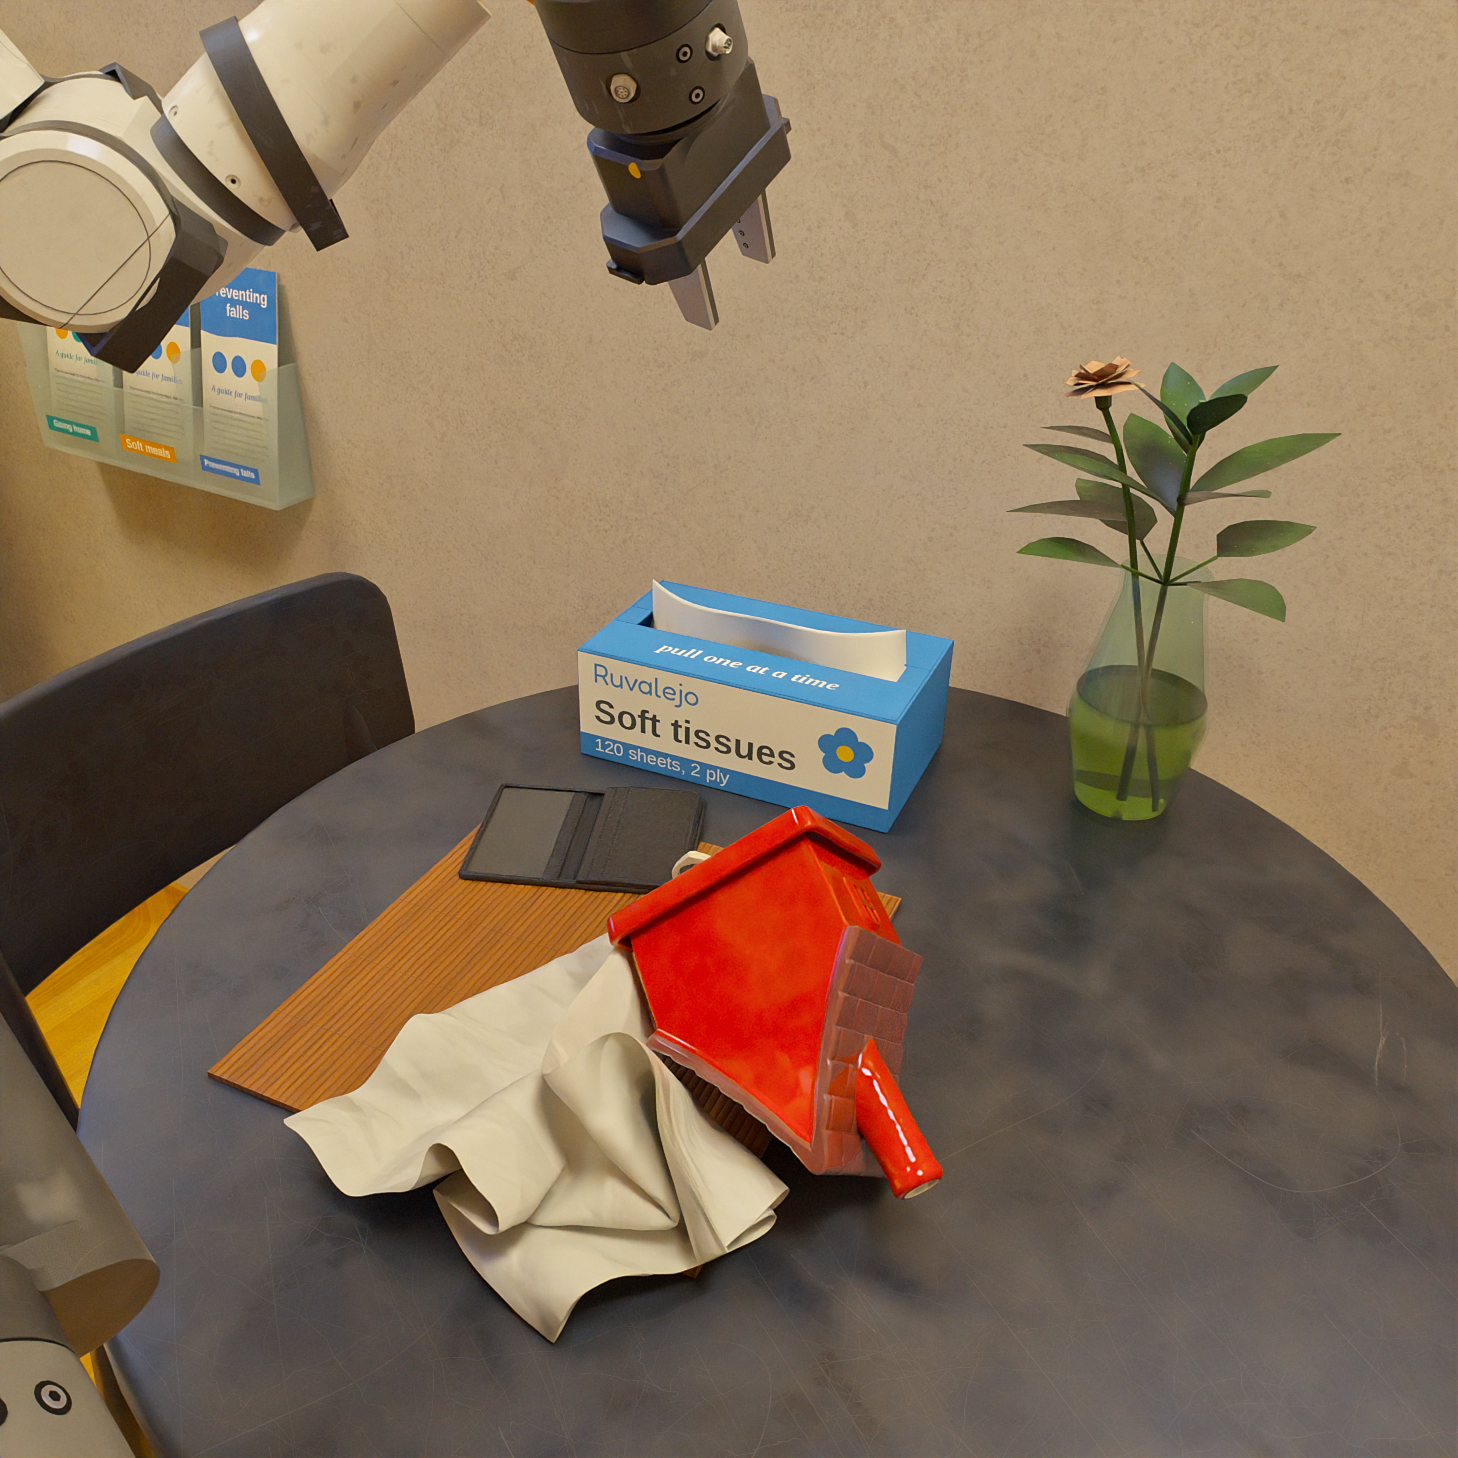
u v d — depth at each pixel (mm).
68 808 867
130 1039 625
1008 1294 514
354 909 715
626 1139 505
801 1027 524
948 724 906
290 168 539
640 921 567
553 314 1033
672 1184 515
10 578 1622
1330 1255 533
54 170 494
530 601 1182
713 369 980
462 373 1107
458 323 1085
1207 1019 653
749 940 548
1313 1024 652
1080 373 717
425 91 1003
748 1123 583
